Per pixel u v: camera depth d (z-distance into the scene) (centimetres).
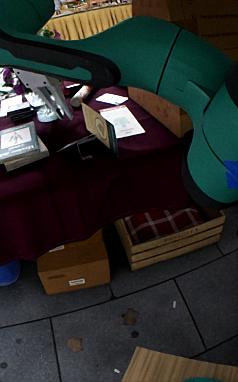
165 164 73.7
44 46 34.5
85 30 382.6
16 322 125.4
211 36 54.1
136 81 34.0
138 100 93.8
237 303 90.1
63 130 96.1
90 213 81.3
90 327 111.7
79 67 34.4
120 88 111.0
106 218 84.0
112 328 107.7
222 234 119.5
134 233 134.3
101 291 123.9
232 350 76.4
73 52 33.2
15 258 89.1
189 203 79.9
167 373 44.1
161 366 45.8
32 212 79.4
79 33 385.2
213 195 28.9
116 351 98.9
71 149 85.2
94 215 82.4
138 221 136.1
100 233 126.1
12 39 36.1
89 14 368.4
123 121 88.2
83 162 78.2
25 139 90.7
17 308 131.4
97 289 125.5
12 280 136.4
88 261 116.6
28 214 79.1
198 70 27.4
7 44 36.5
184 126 69.6
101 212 82.9
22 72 58.7
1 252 86.6
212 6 49.0
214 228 111.0
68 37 390.0
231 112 21.4
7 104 131.1
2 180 83.8
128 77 33.7
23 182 79.7
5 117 121.0
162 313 103.8
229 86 20.8
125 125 86.1
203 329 89.8
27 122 109.9
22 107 112.6
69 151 84.7
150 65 30.7
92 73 33.9
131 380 46.1
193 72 27.8
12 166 85.8
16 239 84.7
